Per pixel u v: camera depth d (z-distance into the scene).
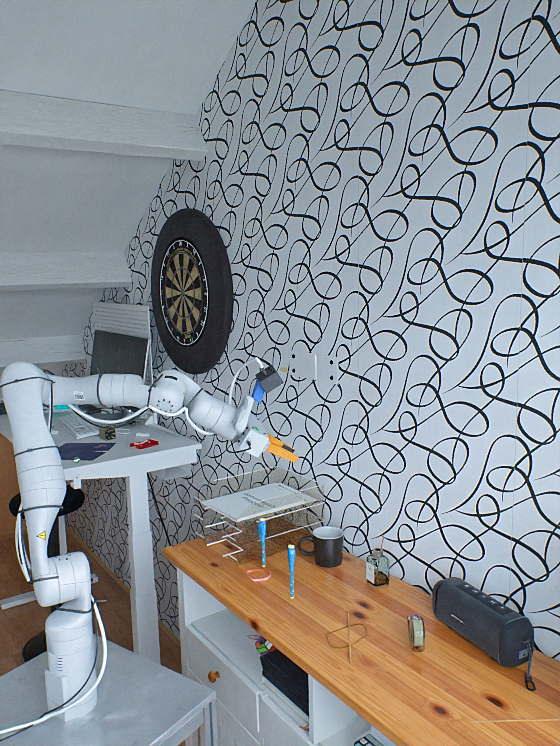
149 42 2.096
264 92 2.097
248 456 2.435
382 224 1.723
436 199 1.563
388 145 1.673
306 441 2.116
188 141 2.408
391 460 1.793
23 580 3.857
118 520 3.737
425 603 1.636
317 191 1.930
